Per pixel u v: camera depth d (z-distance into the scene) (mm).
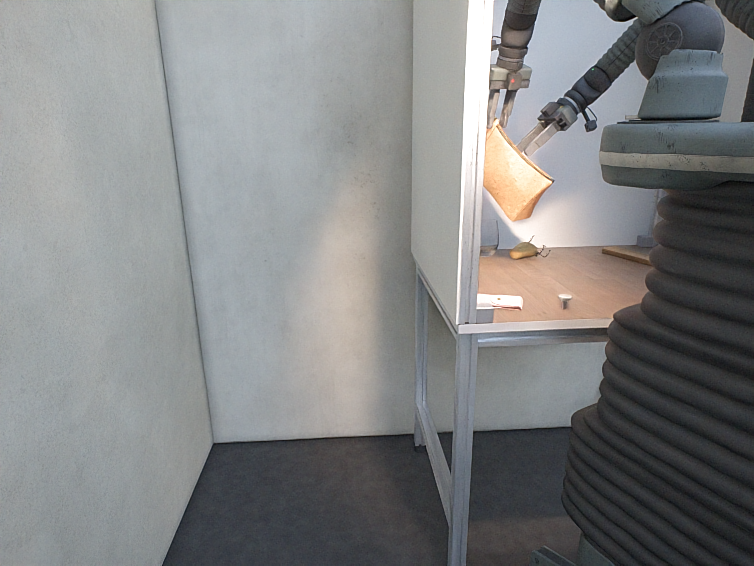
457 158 1013
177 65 1555
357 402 1963
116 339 1191
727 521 811
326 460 1885
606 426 998
